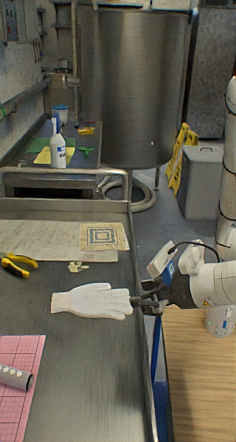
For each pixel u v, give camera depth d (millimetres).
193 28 5105
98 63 2510
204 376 885
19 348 740
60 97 5400
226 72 5124
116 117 2605
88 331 790
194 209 3009
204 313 1093
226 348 970
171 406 809
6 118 1572
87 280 952
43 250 1065
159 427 1245
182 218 3075
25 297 882
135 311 853
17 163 1598
